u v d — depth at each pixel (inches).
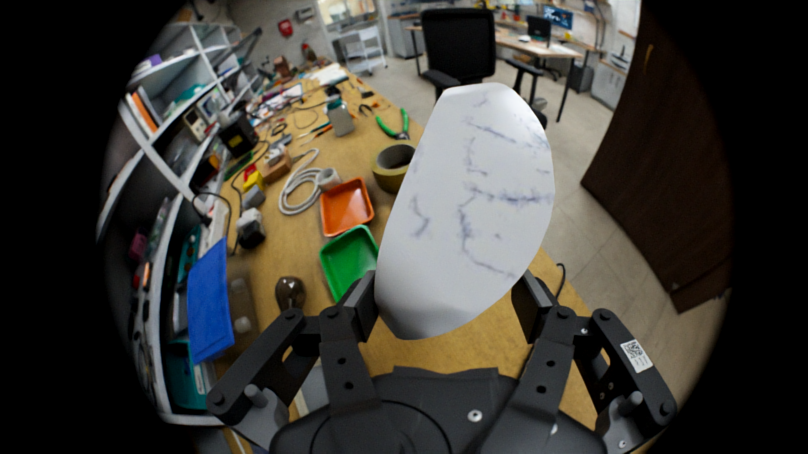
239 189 20.44
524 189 3.90
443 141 4.48
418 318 3.53
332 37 131.38
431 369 9.31
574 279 36.46
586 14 50.33
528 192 3.87
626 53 46.95
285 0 62.38
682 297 21.31
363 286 3.88
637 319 27.33
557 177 51.07
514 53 99.95
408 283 3.65
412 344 10.16
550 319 2.48
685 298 20.21
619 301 31.06
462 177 4.14
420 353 9.84
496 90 4.92
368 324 3.67
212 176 23.00
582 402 6.42
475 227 3.79
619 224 40.34
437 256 3.70
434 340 10.13
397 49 123.67
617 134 30.71
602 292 33.34
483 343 9.66
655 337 22.92
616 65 50.42
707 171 10.82
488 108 4.69
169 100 17.20
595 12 44.36
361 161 18.44
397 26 102.86
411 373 2.04
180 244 16.52
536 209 3.74
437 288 3.53
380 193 15.98
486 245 3.66
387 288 3.81
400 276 3.72
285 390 2.04
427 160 4.36
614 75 55.26
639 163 28.15
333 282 12.07
